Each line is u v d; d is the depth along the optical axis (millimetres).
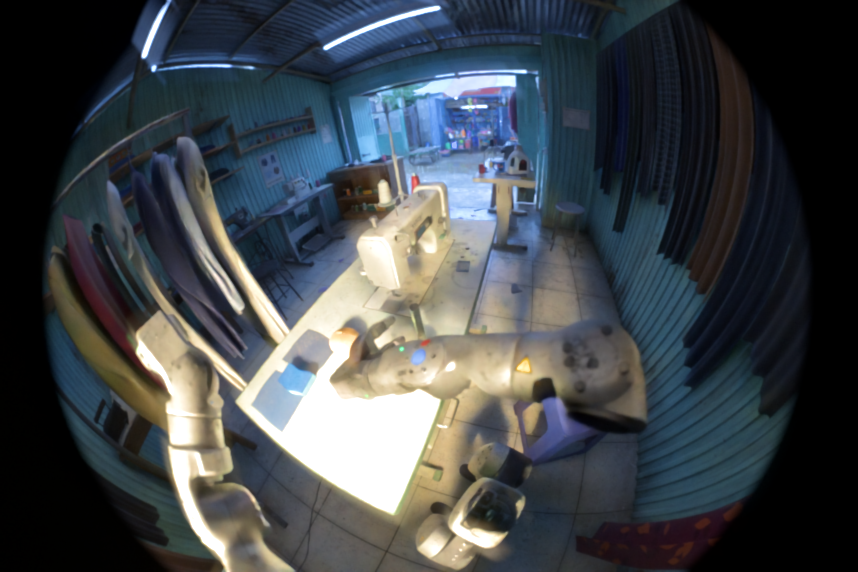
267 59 1387
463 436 1021
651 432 641
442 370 238
